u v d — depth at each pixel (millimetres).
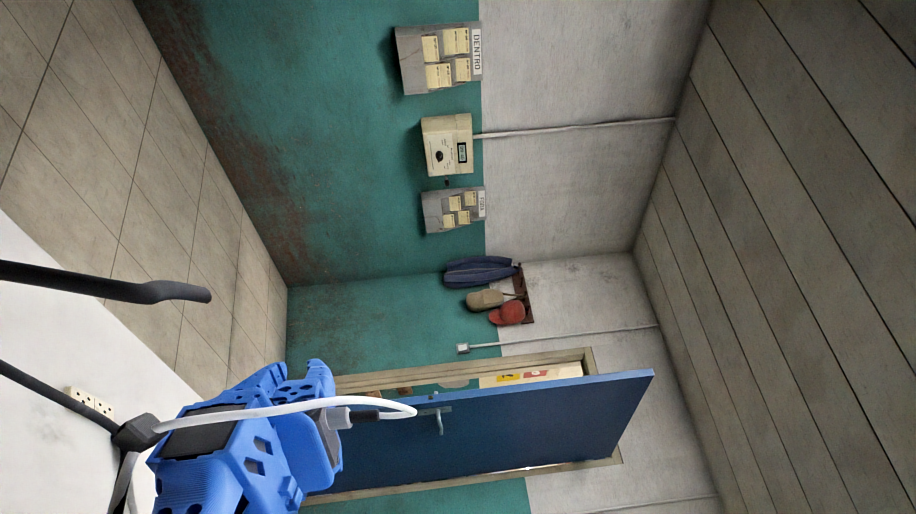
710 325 2381
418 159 2460
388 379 2847
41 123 1277
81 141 1417
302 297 3064
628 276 3140
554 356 2889
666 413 2728
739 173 2004
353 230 2779
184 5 1808
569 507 2501
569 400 1985
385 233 2827
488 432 2147
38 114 1271
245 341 2356
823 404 1710
